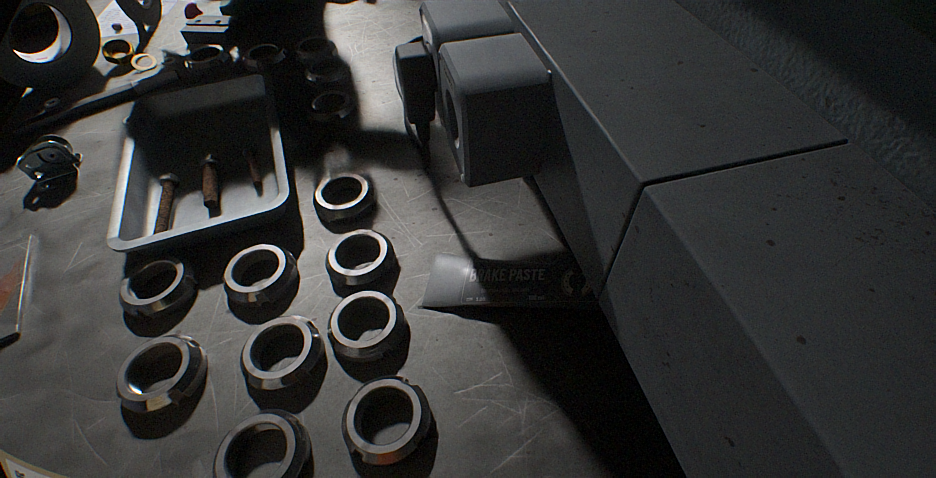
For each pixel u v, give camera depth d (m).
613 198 0.213
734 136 0.205
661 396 0.210
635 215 0.196
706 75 0.239
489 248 0.391
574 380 0.315
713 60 0.249
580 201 0.254
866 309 0.147
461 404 0.305
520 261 0.364
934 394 0.128
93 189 0.440
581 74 0.239
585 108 0.221
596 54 0.253
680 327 0.181
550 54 0.252
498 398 0.308
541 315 0.349
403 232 0.403
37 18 2.538
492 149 0.282
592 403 0.305
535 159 0.300
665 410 0.209
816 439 0.123
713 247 0.164
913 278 0.154
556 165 0.278
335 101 0.528
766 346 0.138
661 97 0.225
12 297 0.353
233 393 0.310
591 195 0.237
